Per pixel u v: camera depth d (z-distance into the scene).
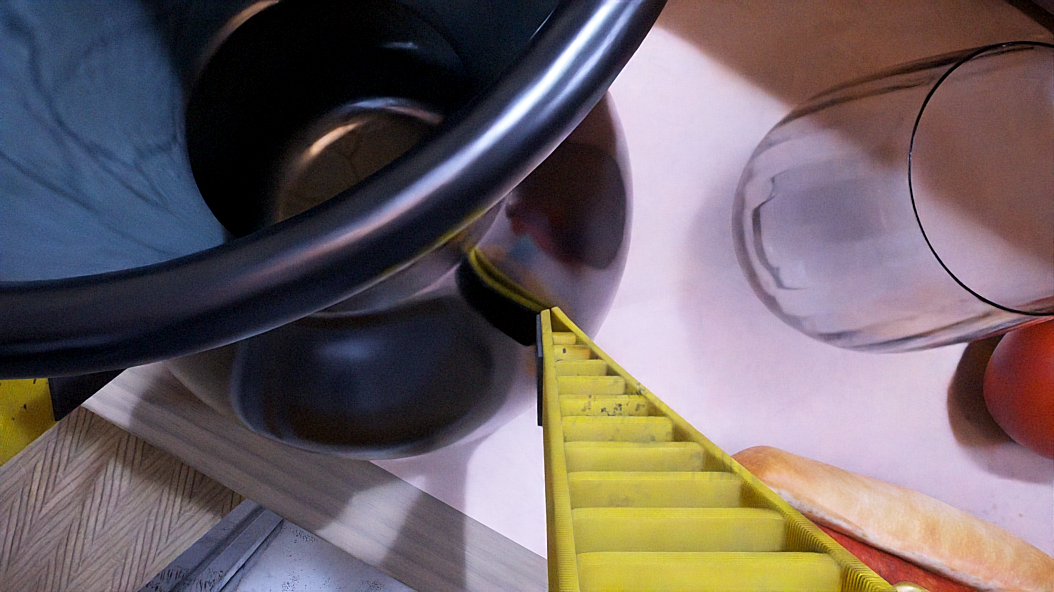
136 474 0.954
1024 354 0.266
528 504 0.283
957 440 0.300
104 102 0.102
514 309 0.162
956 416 0.301
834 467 0.269
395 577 0.278
